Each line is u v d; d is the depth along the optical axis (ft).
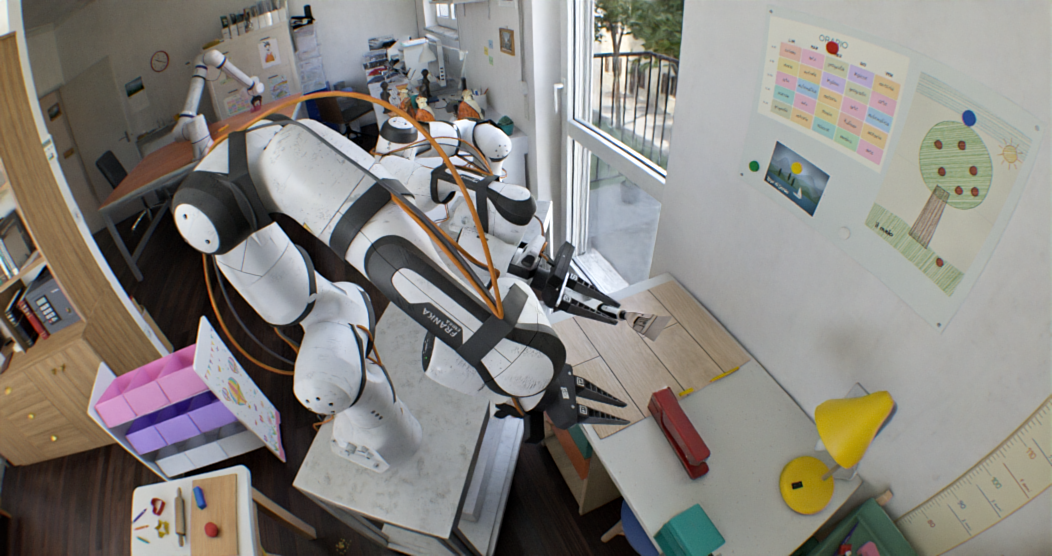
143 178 6.974
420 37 13.185
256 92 8.714
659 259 4.165
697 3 2.491
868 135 1.704
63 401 3.065
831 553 1.917
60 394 2.991
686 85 2.974
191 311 6.891
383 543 3.482
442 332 1.360
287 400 5.431
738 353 3.178
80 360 3.083
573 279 2.996
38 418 2.757
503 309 1.402
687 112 3.085
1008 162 0.956
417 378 3.189
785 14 1.868
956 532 1.326
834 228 2.130
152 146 10.373
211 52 6.768
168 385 3.160
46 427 2.924
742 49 2.327
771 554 1.910
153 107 9.812
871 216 1.849
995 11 0.714
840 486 2.171
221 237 1.103
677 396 2.901
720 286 3.390
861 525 2.012
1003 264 1.115
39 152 2.173
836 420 1.589
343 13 11.869
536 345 1.436
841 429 1.547
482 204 2.896
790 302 2.677
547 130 6.190
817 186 2.161
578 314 2.860
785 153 2.314
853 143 1.816
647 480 2.419
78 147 8.007
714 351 3.210
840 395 2.365
